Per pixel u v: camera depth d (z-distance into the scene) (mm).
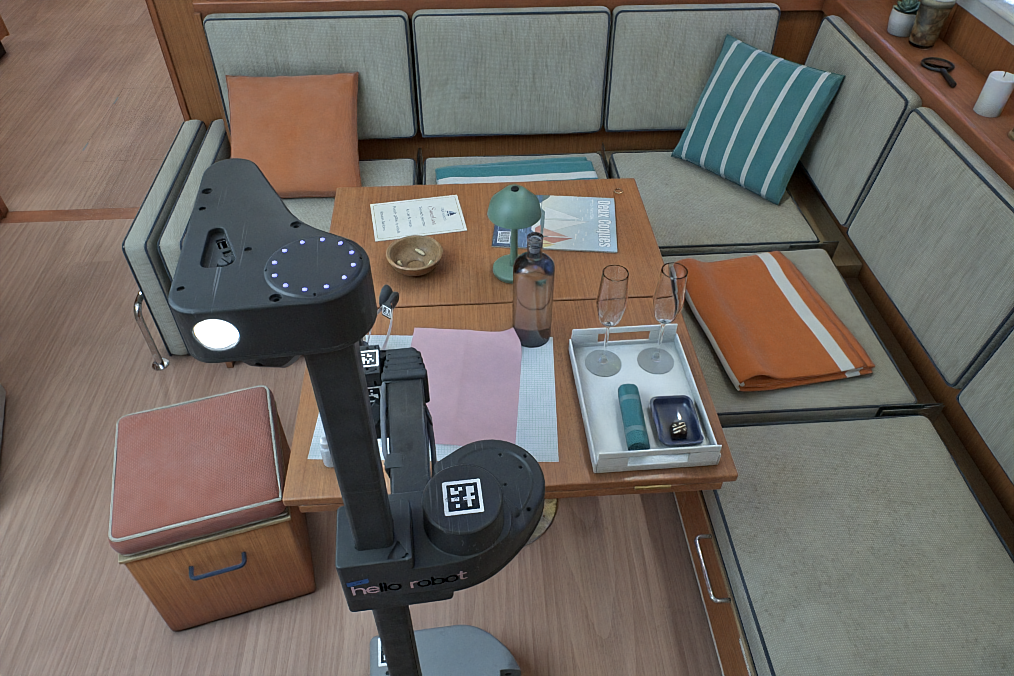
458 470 778
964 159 1639
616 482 1206
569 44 2285
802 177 2528
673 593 1826
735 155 2254
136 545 1476
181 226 2137
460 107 2384
